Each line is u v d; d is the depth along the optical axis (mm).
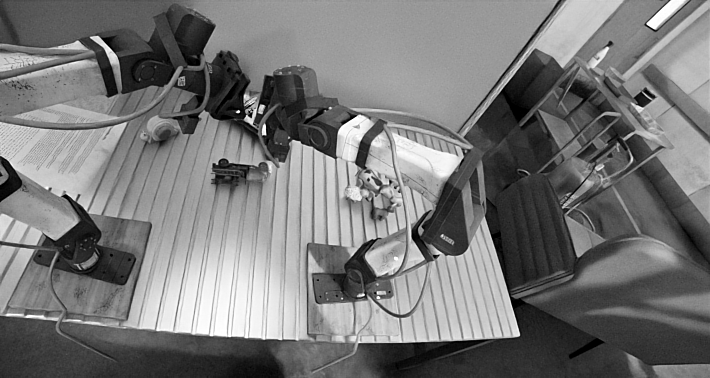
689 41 3592
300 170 967
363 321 735
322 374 1321
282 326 696
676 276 903
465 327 830
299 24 898
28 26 811
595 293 1138
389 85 1094
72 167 714
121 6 799
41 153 704
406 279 865
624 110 2168
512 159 2789
